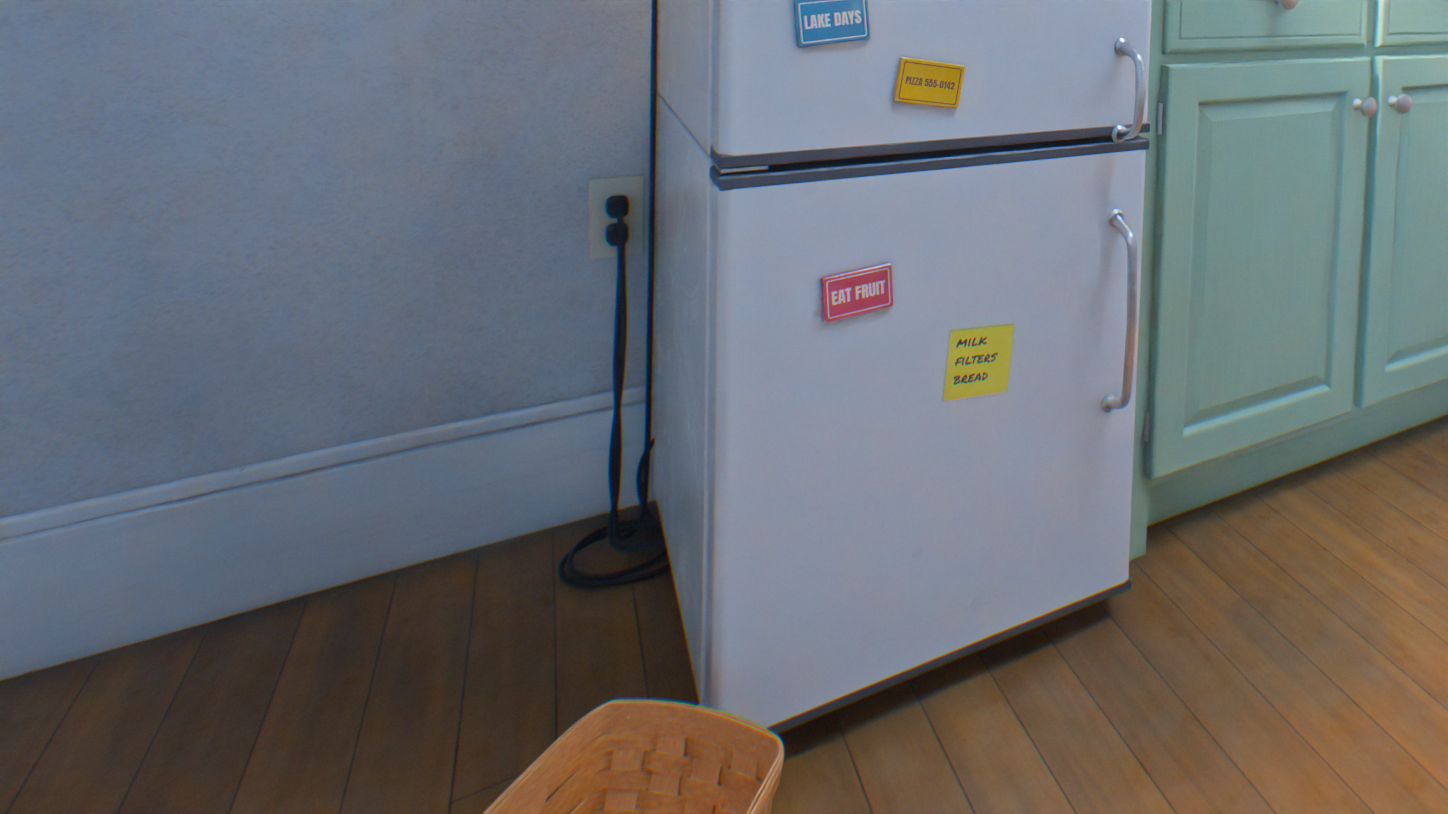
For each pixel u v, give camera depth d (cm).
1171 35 118.5
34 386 99.4
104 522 101.6
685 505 100.9
